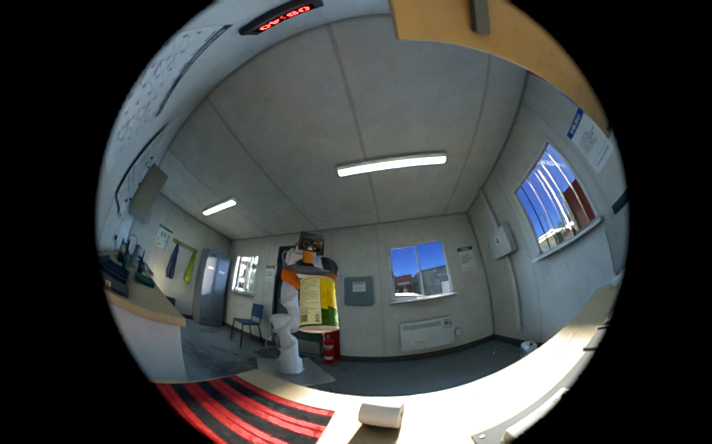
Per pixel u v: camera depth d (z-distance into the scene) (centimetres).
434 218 265.2
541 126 57.5
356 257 260.1
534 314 78.3
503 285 148.1
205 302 191.6
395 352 173.1
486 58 47.6
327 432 9.5
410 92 91.9
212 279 228.8
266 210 230.8
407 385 95.5
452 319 172.1
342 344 192.1
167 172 107.7
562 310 41.2
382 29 47.0
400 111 108.2
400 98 97.5
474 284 194.9
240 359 108.9
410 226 267.7
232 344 144.7
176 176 122.2
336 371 138.4
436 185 193.8
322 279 28.2
